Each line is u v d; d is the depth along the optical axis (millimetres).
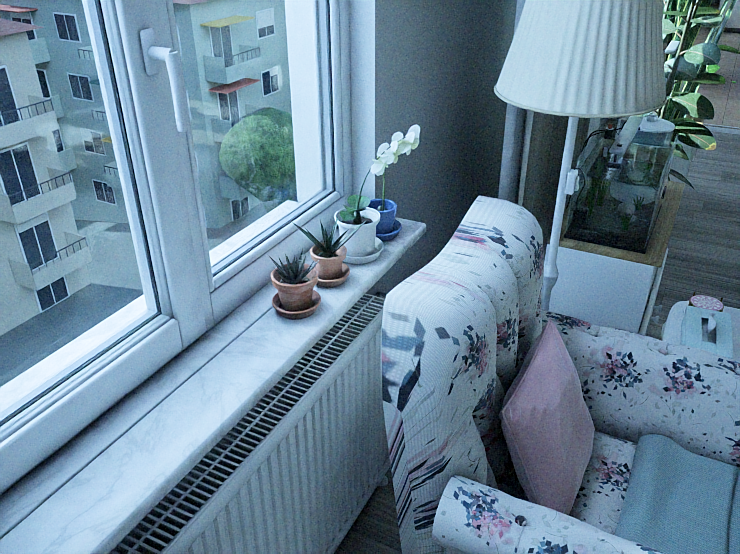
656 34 1536
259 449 1283
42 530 952
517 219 1558
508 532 1218
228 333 1365
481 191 2714
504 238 1504
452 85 2137
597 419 1755
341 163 1732
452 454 1304
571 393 1504
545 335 1560
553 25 1516
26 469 1019
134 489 1014
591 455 1658
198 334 1322
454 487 1284
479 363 1259
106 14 993
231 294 1422
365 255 1622
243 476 1248
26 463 1017
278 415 1357
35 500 998
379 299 1742
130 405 1177
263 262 1505
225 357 1295
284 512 1450
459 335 1205
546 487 1411
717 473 1586
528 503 1275
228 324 1393
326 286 1515
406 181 1978
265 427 1334
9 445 982
